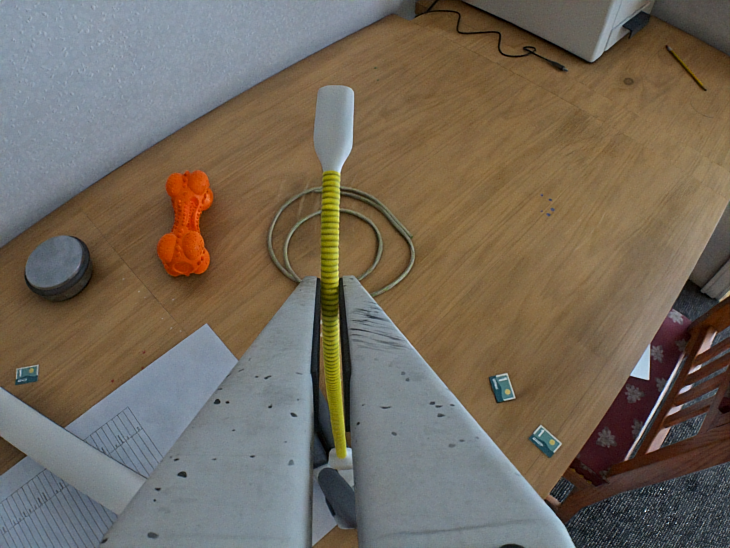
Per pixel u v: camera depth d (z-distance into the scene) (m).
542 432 0.576
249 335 0.644
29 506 0.502
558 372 0.622
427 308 0.673
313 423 0.108
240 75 0.900
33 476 0.522
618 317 0.668
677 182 0.823
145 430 0.566
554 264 0.717
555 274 0.707
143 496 0.067
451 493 0.070
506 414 0.591
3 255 0.704
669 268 0.717
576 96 0.948
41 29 0.578
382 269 0.706
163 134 0.848
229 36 0.826
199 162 0.819
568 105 0.930
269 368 0.107
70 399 0.582
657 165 0.846
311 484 0.089
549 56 1.027
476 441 0.083
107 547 0.057
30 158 0.675
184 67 0.797
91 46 0.649
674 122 0.921
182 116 0.857
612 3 0.890
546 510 0.067
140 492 0.068
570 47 1.018
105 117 0.738
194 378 0.607
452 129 0.876
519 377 0.618
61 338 0.630
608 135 0.885
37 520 0.494
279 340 0.120
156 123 0.823
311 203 0.772
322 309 0.164
